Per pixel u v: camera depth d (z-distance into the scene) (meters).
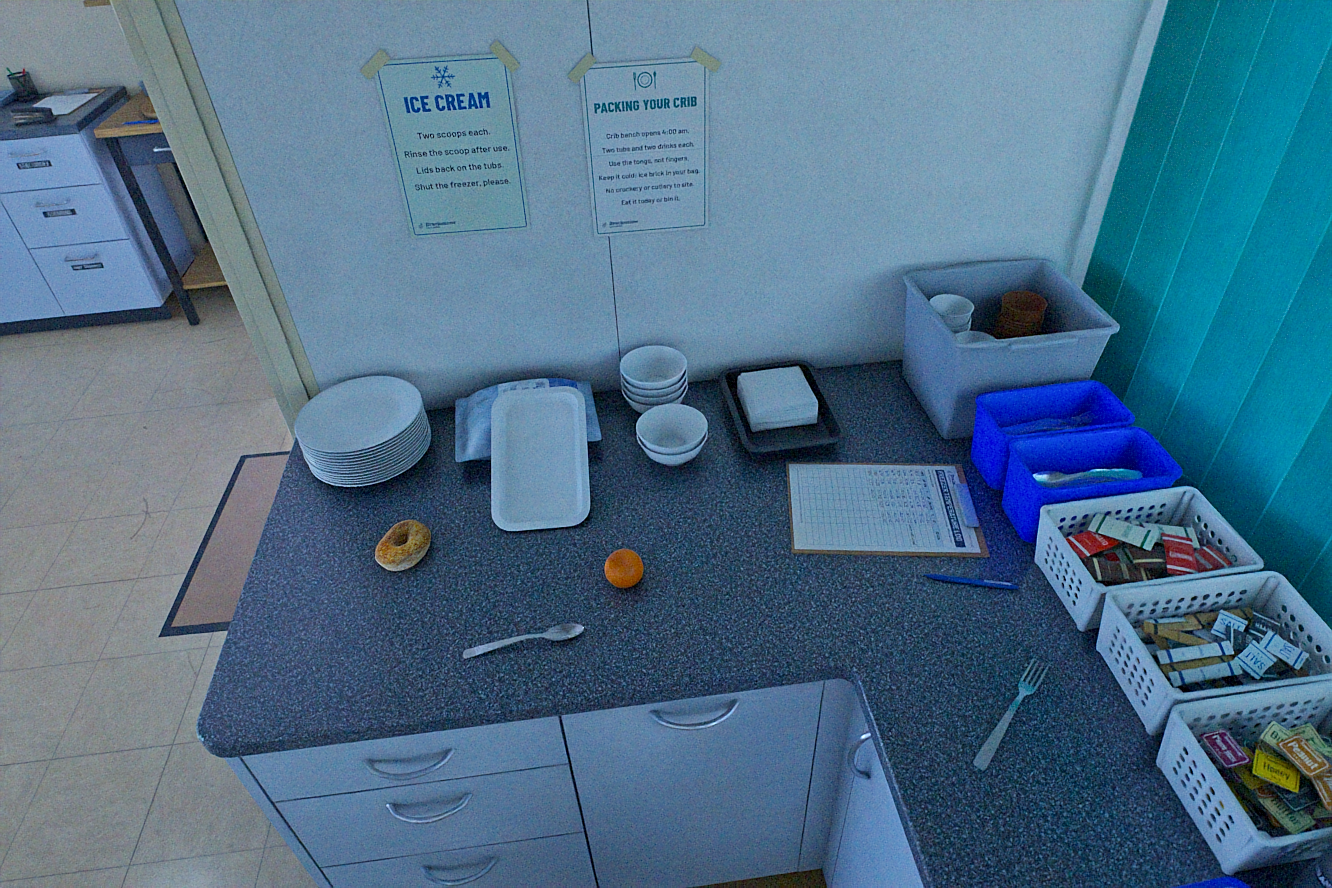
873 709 1.120
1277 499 1.224
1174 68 1.358
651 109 1.369
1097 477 1.334
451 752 1.222
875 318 1.691
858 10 1.313
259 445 2.978
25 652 2.298
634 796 1.381
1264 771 0.941
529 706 1.148
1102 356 1.628
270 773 1.210
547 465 1.468
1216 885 0.818
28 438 3.071
